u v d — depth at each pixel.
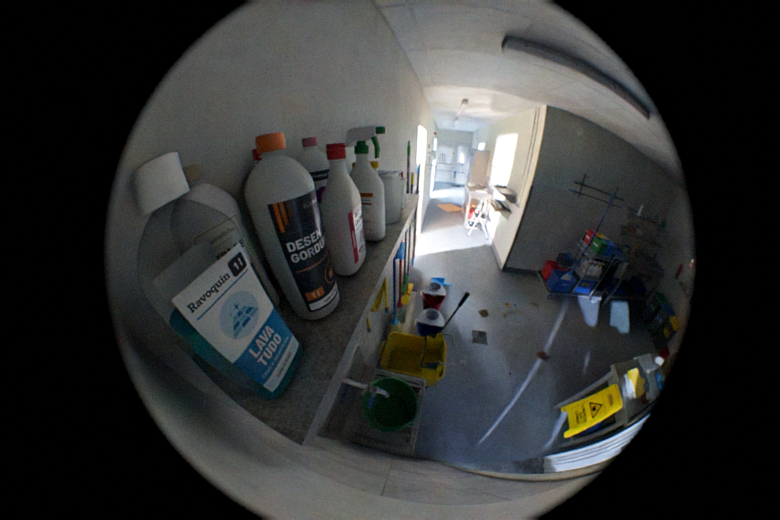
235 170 0.237
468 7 0.358
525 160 2.208
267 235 0.176
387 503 0.097
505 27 0.439
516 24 0.380
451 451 0.989
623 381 0.538
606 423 0.635
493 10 0.330
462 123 4.759
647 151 0.920
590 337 1.672
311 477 0.113
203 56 0.077
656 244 1.446
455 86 1.627
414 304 2.332
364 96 0.612
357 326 0.269
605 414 0.503
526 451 0.859
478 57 0.869
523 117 2.137
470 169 4.807
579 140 1.529
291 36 0.207
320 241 0.223
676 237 0.990
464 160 7.321
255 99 0.221
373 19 0.446
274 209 0.161
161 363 0.104
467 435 1.087
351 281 0.348
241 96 0.191
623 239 1.921
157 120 0.071
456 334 1.959
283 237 0.180
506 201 2.980
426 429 1.160
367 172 0.385
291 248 0.191
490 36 0.568
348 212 0.294
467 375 1.552
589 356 1.460
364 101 0.624
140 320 0.090
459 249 3.487
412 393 0.813
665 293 1.227
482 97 1.884
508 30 0.457
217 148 0.190
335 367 0.208
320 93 0.381
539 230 2.369
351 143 0.362
